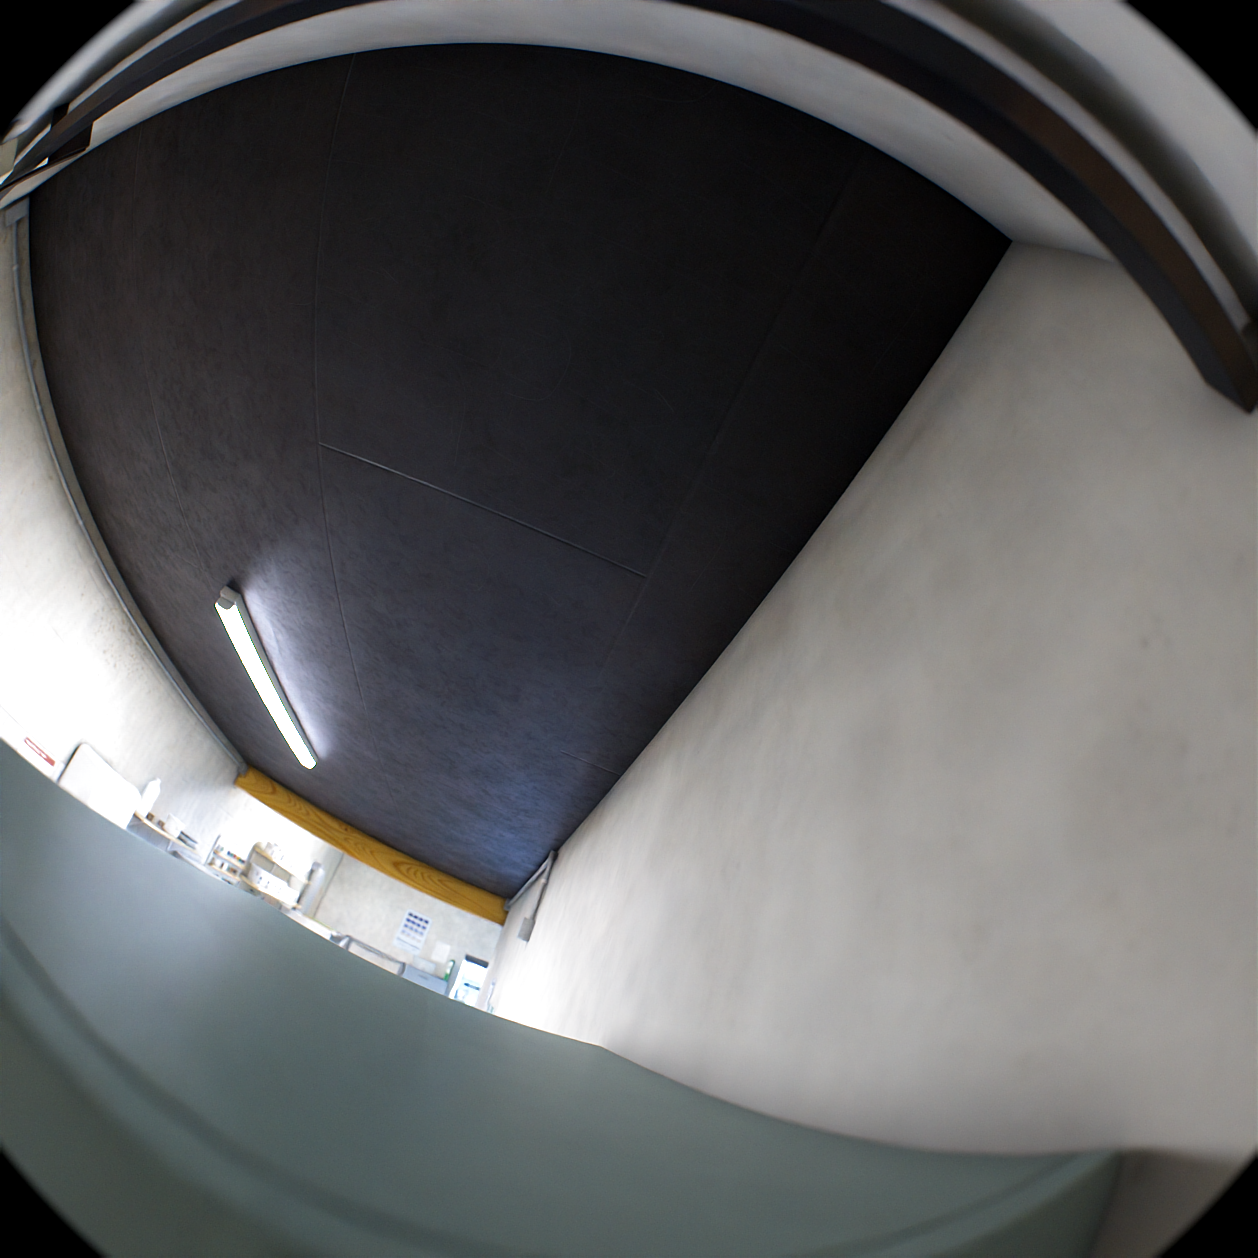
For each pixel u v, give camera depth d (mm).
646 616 789
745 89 248
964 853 195
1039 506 221
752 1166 100
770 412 503
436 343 524
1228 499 88
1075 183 63
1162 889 85
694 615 761
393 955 5390
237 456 739
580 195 367
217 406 653
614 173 343
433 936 5752
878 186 289
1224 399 83
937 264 325
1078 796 143
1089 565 174
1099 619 161
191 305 491
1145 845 101
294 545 894
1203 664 97
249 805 3170
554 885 1535
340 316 507
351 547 851
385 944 5439
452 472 672
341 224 404
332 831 3004
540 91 276
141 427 727
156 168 261
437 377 561
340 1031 130
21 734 894
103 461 859
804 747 412
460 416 600
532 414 578
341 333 527
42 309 428
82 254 346
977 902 172
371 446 666
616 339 484
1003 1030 119
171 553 1094
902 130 188
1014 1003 122
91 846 114
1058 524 202
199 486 832
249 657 1269
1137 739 123
